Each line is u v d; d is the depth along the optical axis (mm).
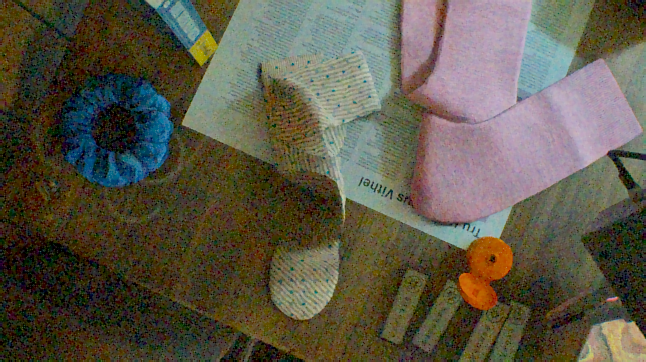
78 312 664
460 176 622
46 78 699
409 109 644
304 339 628
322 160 635
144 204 637
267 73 642
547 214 637
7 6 570
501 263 614
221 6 651
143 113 612
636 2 648
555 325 582
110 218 635
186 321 838
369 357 627
